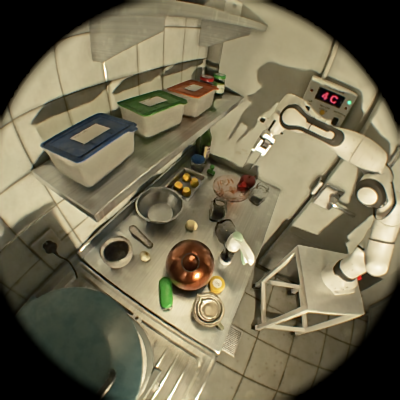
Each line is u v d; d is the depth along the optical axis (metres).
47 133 0.452
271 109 0.987
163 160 0.545
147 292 0.740
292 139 1.032
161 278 0.738
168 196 1.039
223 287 0.765
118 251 0.813
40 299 0.379
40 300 0.377
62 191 0.415
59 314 0.359
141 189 1.014
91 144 0.402
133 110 0.529
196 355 0.615
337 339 1.423
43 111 0.415
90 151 0.385
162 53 0.679
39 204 0.519
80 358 0.312
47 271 0.647
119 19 0.348
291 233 1.370
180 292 0.758
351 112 0.798
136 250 0.853
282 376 1.227
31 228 0.522
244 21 0.526
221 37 0.774
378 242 0.653
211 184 1.213
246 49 0.853
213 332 0.674
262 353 1.334
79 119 0.520
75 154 0.370
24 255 0.529
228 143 1.251
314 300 0.890
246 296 1.623
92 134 0.426
